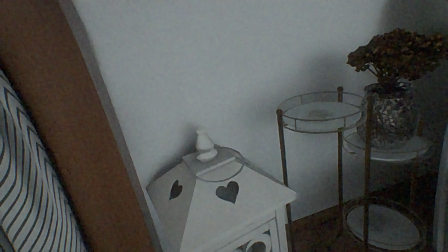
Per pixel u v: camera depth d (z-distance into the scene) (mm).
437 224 800
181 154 744
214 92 714
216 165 528
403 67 488
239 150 798
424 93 949
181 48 652
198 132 530
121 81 635
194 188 503
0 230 491
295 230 958
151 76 652
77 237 522
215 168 532
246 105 756
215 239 469
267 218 554
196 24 645
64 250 521
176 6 620
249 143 801
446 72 943
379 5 783
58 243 510
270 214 555
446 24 874
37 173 476
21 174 457
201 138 535
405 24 831
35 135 453
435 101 977
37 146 453
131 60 627
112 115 591
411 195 713
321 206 984
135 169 717
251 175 540
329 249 874
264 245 580
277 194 531
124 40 610
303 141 862
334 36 771
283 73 759
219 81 708
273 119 799
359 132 616
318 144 885
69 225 505
